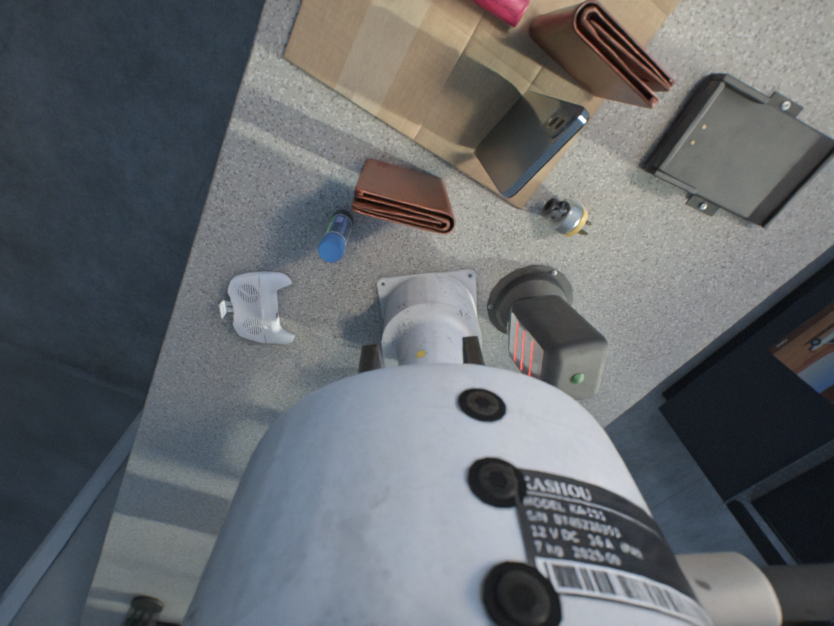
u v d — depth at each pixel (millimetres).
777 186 447
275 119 428
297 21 378
